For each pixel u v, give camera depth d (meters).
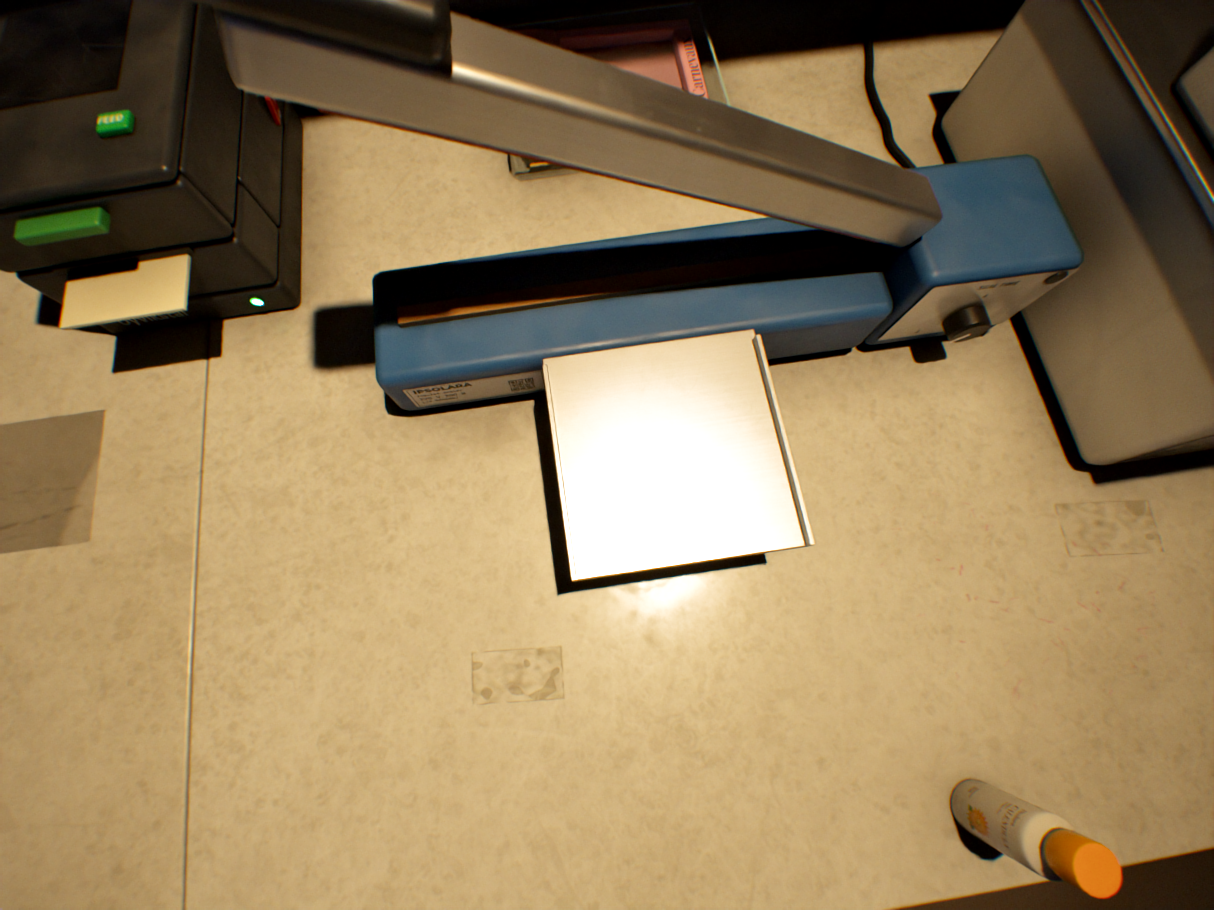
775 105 0.420
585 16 0.411
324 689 0.312
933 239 0.284
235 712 0.310
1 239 0.280
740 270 0.307
